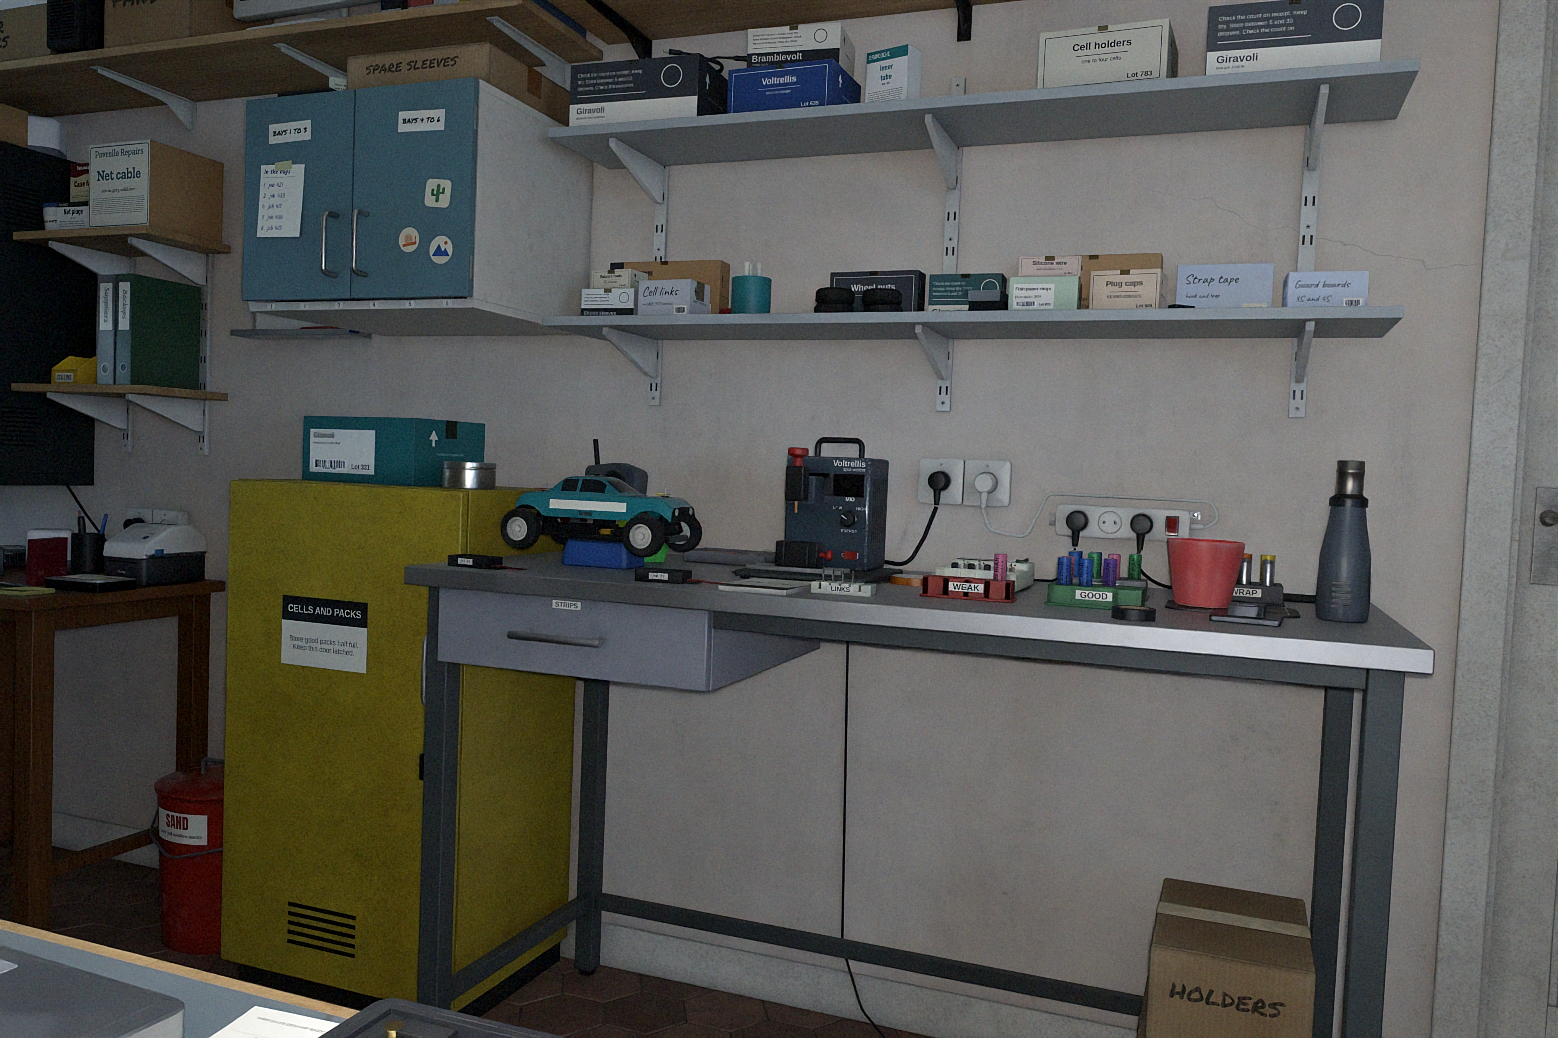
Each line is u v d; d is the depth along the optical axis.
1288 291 1.769
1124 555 2.058
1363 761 1.403
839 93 2.038
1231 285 1.931
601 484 1.964
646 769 2.415
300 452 2.725
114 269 2.848
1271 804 1.981
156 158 2.575
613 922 2.453
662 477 2.384
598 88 2.158
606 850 2.455
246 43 2.391
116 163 2.598
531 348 2.489
